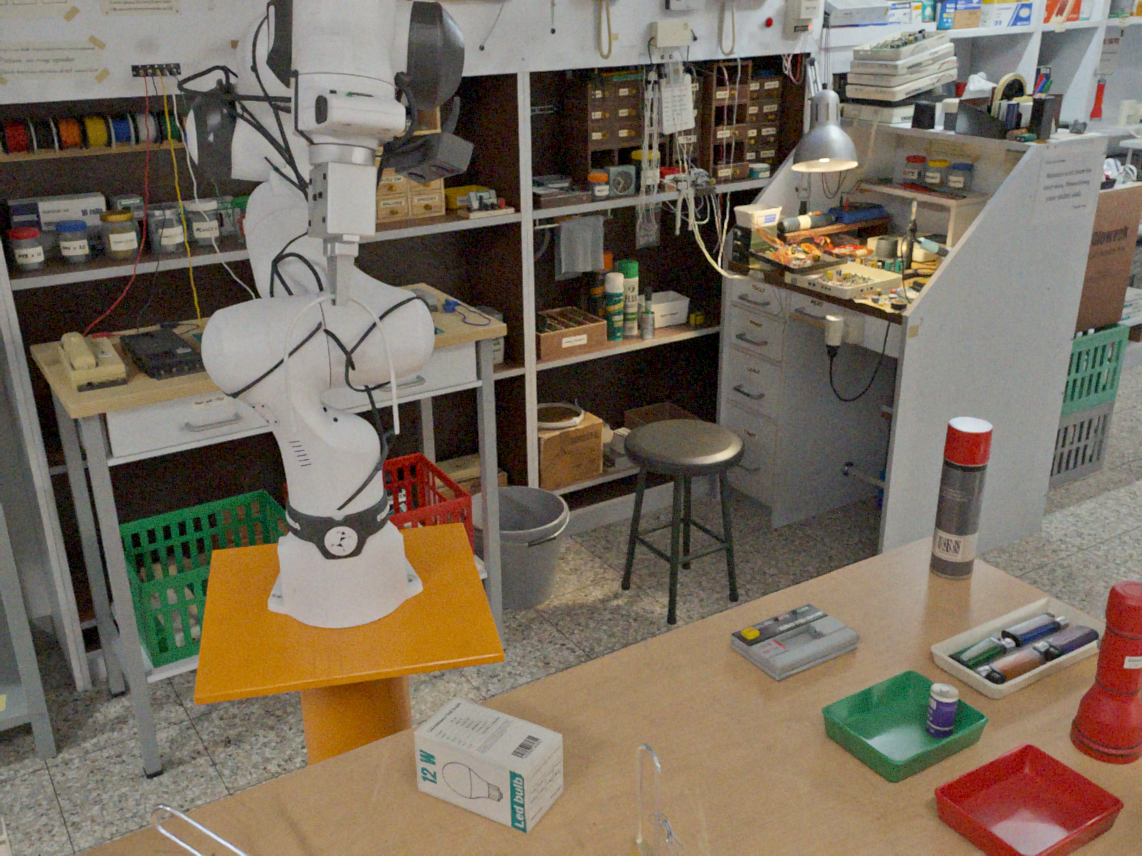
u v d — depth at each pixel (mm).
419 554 1516
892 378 3506
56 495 2774
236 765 2459
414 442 3263
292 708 2643
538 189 3016
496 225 3060
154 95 2601
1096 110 3974
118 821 2308
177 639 2434
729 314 3400
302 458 1286
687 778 1076
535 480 3239
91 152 2558
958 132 3035
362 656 1296
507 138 2910
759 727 1146
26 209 2467
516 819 1009
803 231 3309
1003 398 3102
